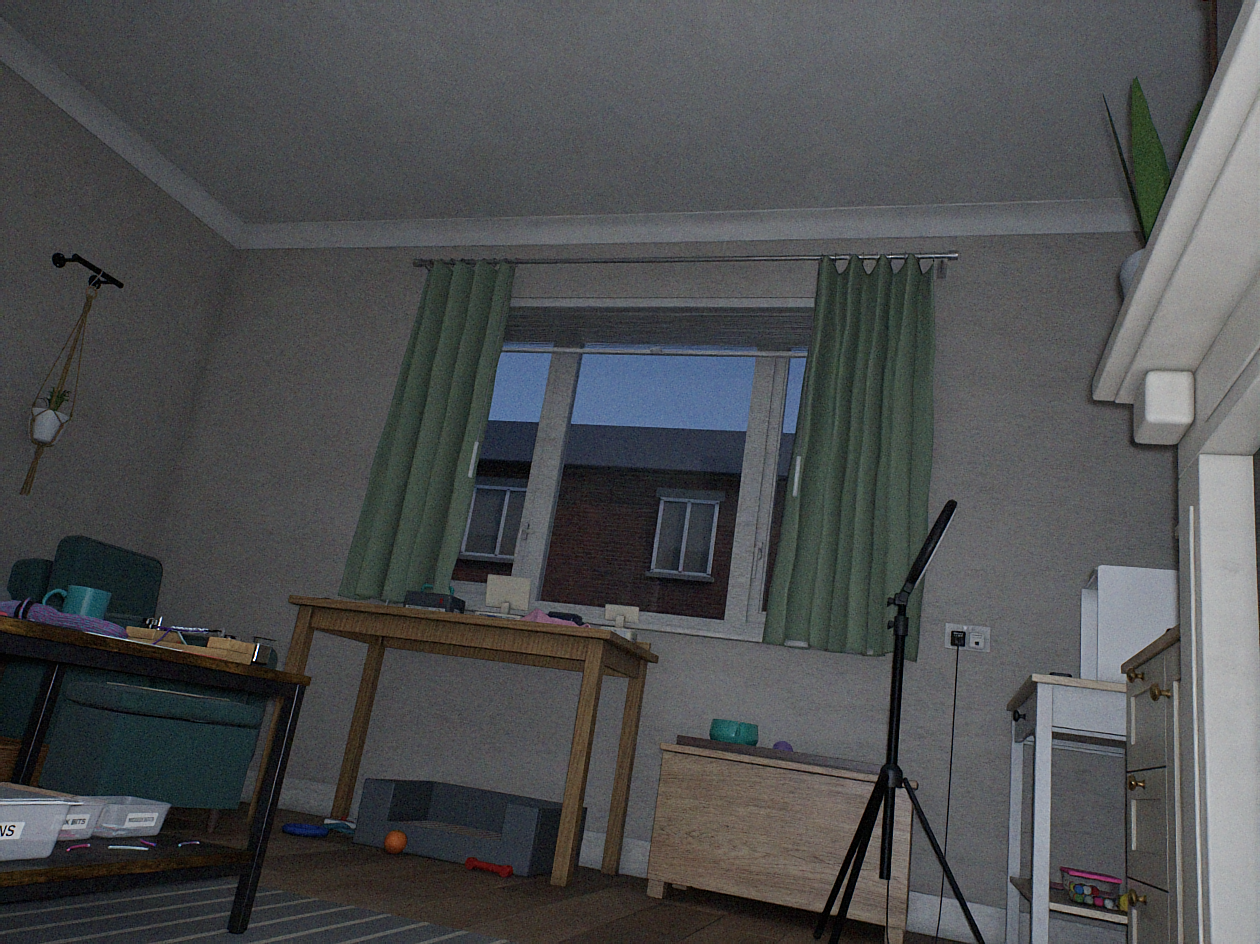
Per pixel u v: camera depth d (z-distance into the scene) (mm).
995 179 3580
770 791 2952
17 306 3762
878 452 3538
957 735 3256
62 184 3919
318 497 4271
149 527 4430
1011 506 3435
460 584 4109
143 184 4297
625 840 3437
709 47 3141
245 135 4037
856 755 3324
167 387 4484
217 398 4605
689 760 3047
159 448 4459
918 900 3126
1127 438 3398
